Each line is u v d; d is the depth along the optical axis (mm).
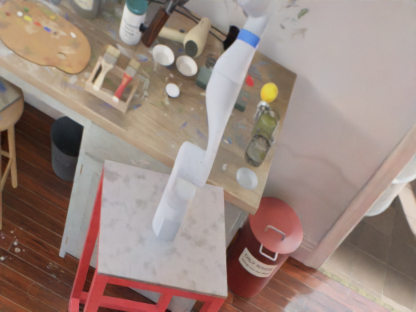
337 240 3178
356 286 3412
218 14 2555
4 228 2927
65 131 3126
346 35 2429
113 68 2247
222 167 2248
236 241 3021
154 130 2227
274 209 2896
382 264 3538
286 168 2983
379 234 3632
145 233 1985
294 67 2597
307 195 3055
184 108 2317
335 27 2422
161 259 1961
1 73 2255
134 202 2025
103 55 2307
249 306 3151
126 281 1918
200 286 1961
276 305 3203
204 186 2142
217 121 1704
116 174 2051
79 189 2510
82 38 2303
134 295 2980
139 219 2002
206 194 2130
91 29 2343
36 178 3099
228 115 1715
